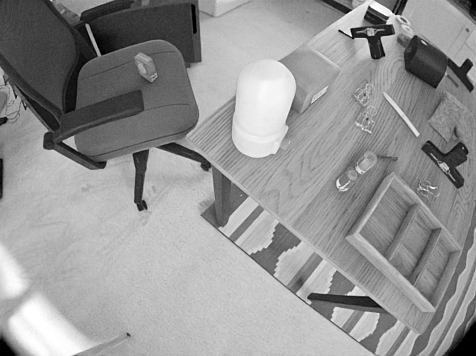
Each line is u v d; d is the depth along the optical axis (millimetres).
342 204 424
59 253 1039
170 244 1104
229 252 1099
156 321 949
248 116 360
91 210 1148
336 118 500
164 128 796
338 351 890
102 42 1255
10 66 394
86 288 982
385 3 1782
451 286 975
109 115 552
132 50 950
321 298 847
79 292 968
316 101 516
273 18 1824
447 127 491
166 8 1139
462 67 583
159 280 1031
